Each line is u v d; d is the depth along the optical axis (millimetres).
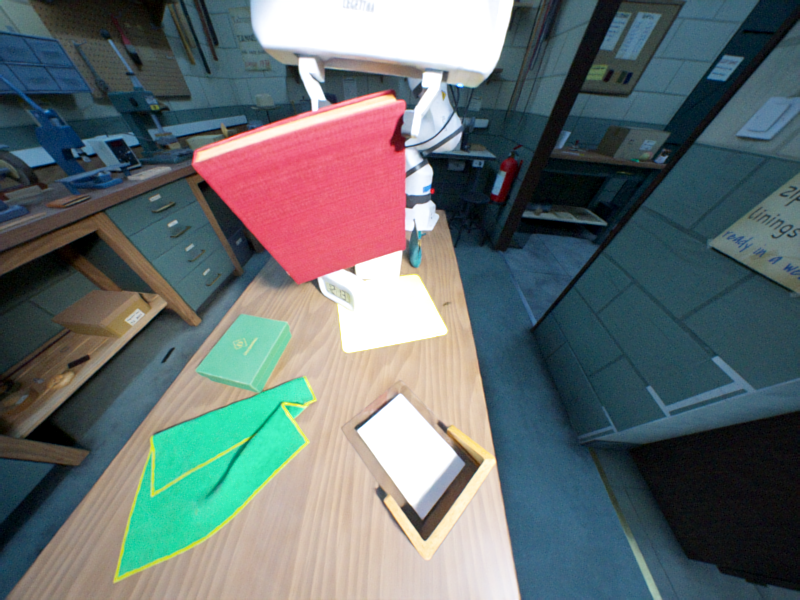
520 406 1107
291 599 230
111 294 1126
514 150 1690
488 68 145
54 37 956
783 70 467
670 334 675
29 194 870
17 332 972
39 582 227
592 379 955
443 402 400
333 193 228
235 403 381
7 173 721
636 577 675
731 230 544
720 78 1703
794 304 440
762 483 570
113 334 1043
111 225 927
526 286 1802
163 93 1473
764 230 487
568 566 700
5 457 688
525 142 1707
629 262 833
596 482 869
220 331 505
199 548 256
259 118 2327
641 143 1746
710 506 667
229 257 1682
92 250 1090
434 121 598
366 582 241
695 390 597
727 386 533
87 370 937
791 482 524
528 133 1666
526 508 816
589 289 1022
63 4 965
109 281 1259
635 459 918
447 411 388
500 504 294
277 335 441
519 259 2092
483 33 134
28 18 886
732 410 568
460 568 250
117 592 226
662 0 1419
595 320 974
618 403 823
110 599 222
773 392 474
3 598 610
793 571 501
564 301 1186
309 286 623
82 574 233
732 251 539
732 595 637
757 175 505
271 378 427
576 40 1173
